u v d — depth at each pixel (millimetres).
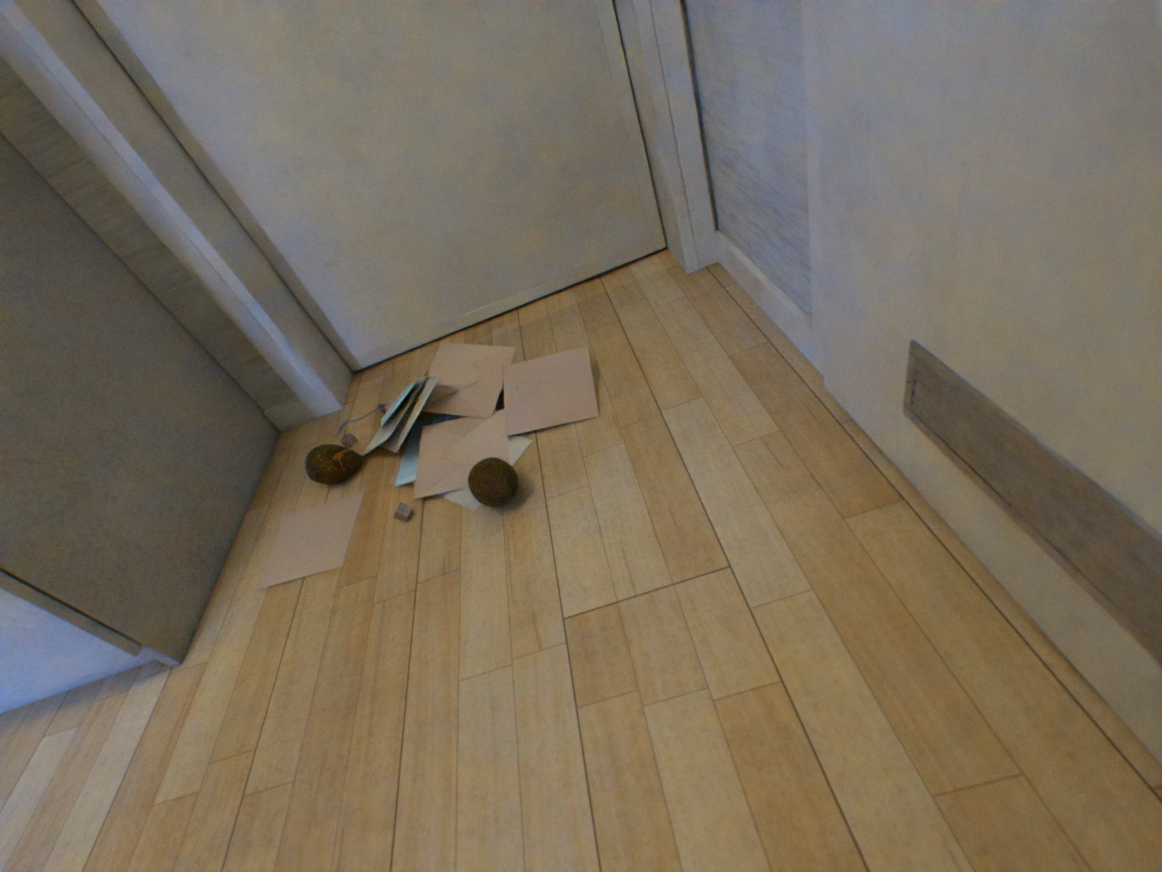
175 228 923
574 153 1056
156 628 785
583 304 1164
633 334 1015
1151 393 294
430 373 1016
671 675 549
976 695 452
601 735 531
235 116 946
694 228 1043
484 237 1138
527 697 585
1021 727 428
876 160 458
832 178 536
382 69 931
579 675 582
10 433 688
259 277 1060
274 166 1003
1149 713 375
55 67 768
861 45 426
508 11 903
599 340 1041
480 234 1133
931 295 449
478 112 990
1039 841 381
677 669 551
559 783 514
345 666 698
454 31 910
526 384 952
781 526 625
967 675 464
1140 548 333
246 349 1097
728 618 570
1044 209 319
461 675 631
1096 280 303
